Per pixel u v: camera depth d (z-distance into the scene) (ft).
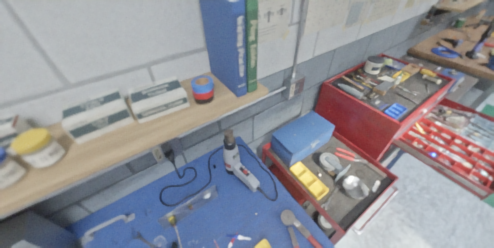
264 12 2.305
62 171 1.333
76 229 2.293
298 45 2.886
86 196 2.295
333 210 2.902
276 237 2.186
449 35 6.584
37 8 1.287
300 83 3.274
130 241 2.188
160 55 1.900
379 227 5.006
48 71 1.493
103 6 1.468
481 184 2.726
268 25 2.443
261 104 3.266
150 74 1.949
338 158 3.581
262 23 2.375
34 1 1.263
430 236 4.832
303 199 3.883
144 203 2.504
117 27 1.586
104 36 1.570
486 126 3.429
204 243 2.158
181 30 1.886
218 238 2.191
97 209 2.486
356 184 3.153
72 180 1.327
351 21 3.437
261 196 2.538
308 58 3.313
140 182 2.657
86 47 1.542
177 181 2.723
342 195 3.067
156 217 2.373
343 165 3.469
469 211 5.246
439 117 3.605
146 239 2.200
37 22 1.320
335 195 3.070
